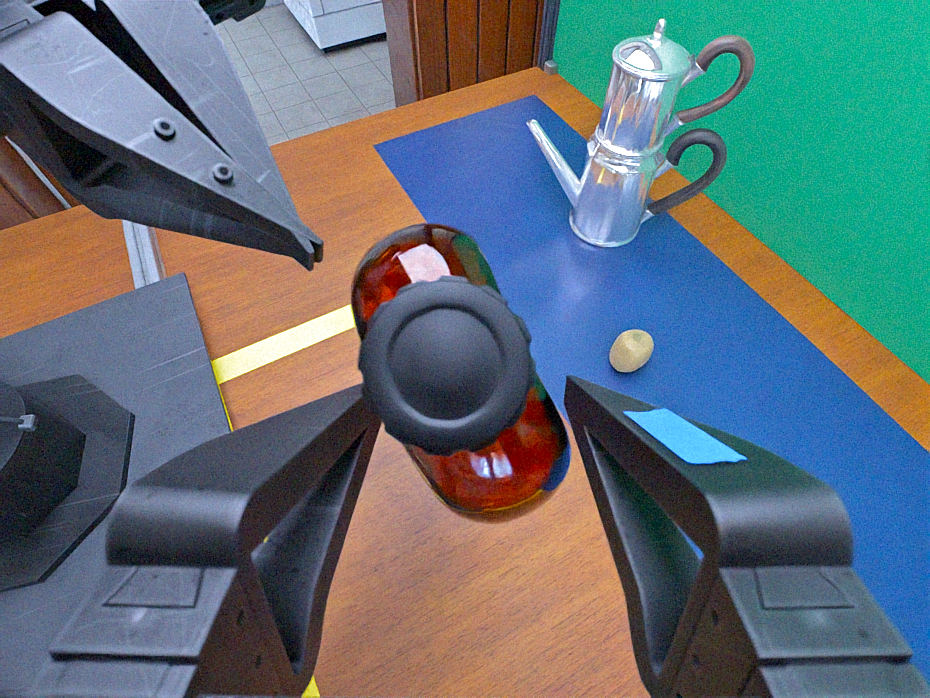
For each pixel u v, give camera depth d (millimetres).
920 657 405
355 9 2569
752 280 636
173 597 66
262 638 78
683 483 78
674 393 545
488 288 88
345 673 402
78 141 133
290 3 2800
